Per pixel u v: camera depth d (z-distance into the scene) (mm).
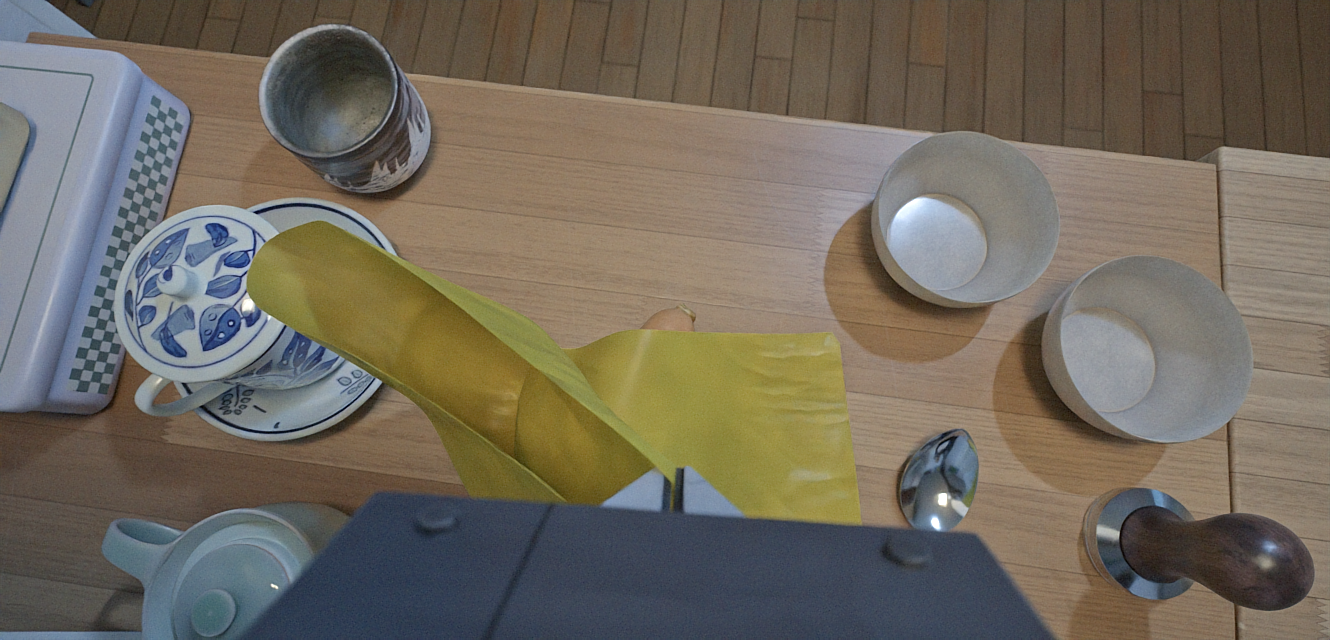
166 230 329
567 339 409
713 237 420
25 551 390
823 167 428
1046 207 374
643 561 92
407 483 393
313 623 77
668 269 417
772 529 101
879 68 1448
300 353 350
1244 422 389
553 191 429
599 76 1460
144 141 406
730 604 84
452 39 1487
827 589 88
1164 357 390
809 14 1479
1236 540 292
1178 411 370
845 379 400
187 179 437
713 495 149
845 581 90
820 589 88
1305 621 366
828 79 1446
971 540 101
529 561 91
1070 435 390
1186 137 1399
